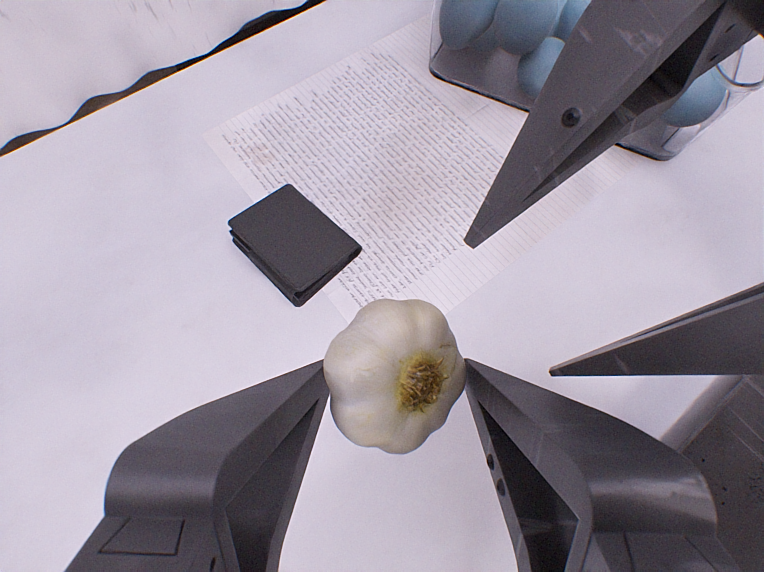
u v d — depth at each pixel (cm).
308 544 29.8
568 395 34.0
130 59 45.7
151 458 7.0
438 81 47.9
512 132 45.0
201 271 38.2
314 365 13.0
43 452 32.0
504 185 10.7
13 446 32.2
